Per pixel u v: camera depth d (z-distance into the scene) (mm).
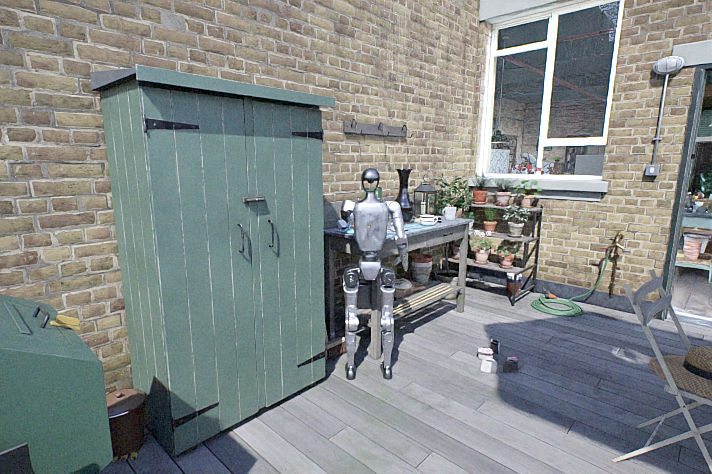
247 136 1861
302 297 2244
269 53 2469
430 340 3073
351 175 3140
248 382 2051
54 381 915
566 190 3842
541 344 3018
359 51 3029
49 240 1790
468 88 4271
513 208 3927
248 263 1956
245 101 1831
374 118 3249
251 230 1944
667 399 2341
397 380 2512
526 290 4008
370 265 2384
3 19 1595
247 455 1874
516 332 3227
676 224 3347
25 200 1713
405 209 3173
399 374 2582
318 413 2182
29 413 890
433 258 4207
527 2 3888
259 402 2120
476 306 3799
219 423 1958
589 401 2309
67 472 960
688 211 4688
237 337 1966
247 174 1889
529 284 4252
